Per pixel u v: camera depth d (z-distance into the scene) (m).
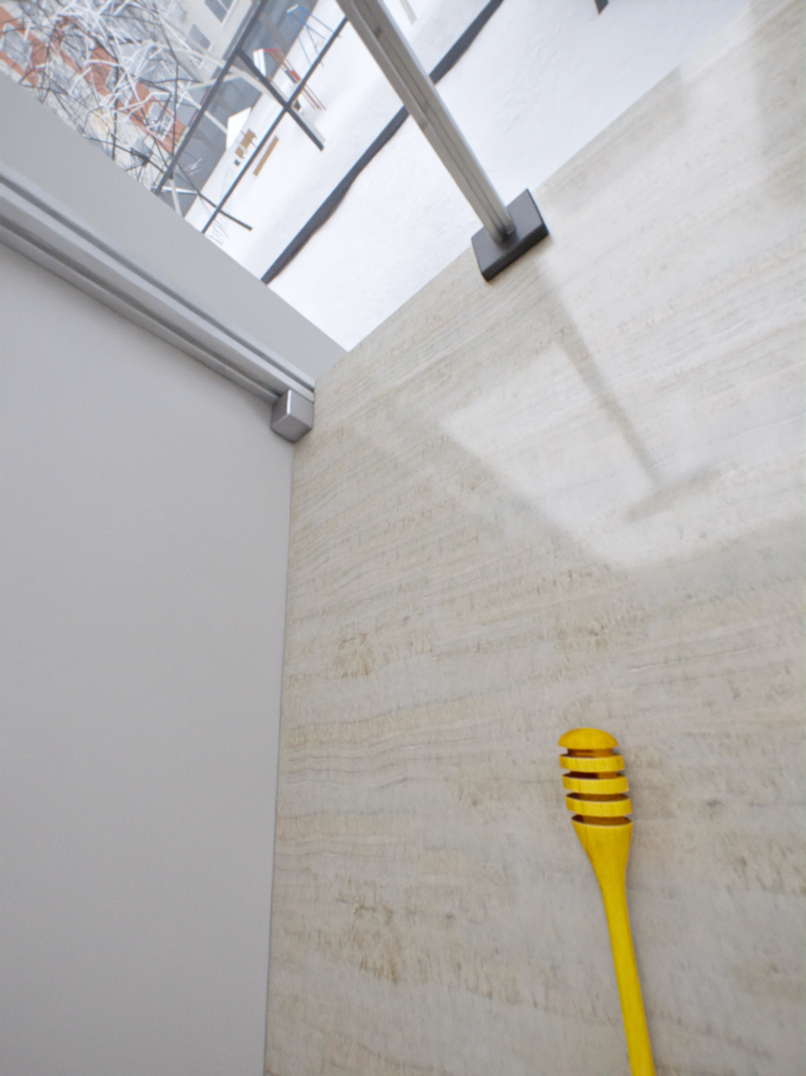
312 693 0.363
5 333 0.327
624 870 0.180
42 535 0.297
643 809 0.193
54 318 0.361
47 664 0.273
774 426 0.207
